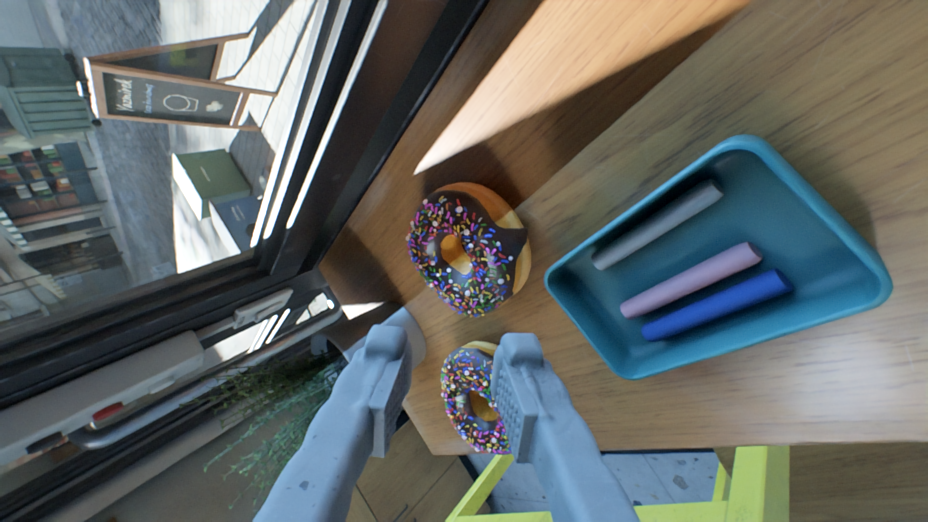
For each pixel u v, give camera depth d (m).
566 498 0.093
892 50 0.132
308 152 0.283
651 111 0.187
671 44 0.172
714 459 1.353
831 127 0.148
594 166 0.216
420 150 0.305
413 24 0.210
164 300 0.377
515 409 0.121
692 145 0.181
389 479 2.157
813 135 0.153
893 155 0.140
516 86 0.230
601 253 0.218
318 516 0.082
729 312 0.185
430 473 2.303
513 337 0.143
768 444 0.209
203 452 2.056
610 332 0.240
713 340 0.191
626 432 0.271
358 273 0.451
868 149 0.144
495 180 0.266
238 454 2.137
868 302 0.139
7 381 0.307
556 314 0.274
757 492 0.271
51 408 0.357
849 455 0.446
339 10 0.192
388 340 0.136
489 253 0.234
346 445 0.101
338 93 0.237
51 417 0.354
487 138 0.258
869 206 0.149
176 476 1.955
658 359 0.215
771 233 0.171
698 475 1.420
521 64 0.223
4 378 0.304
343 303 0.510
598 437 0.290
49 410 0.356
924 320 0.151
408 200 0.339
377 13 0.192
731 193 0.175
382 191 0.360
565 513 0.092
